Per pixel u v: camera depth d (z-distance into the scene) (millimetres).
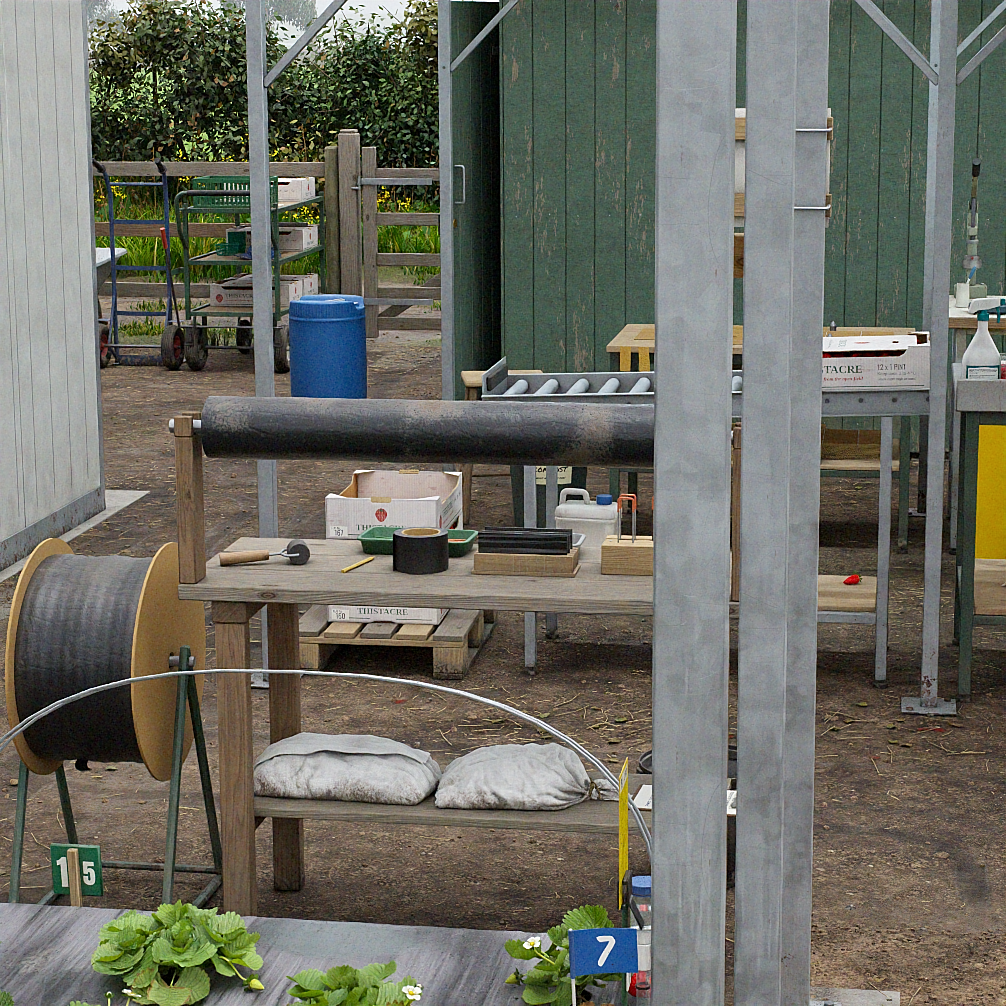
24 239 8535
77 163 9061
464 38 10472
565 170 10490
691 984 2049
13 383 8463
